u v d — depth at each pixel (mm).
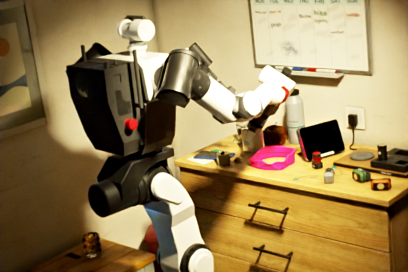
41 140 3182
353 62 2911
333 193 2569
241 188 2868
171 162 3768
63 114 3251
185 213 2617
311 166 2813
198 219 3081
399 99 2841
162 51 3605
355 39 2876
